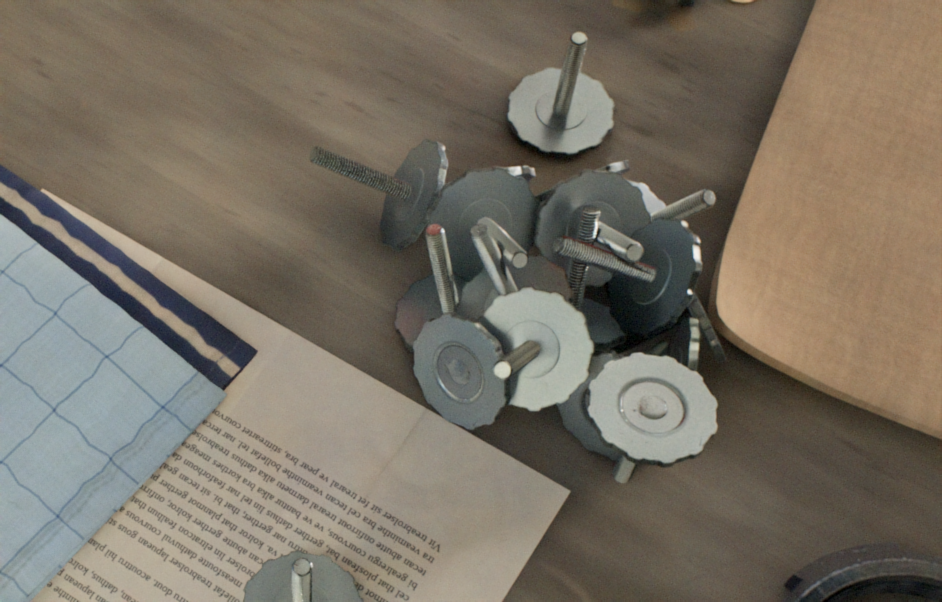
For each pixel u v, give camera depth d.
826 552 0.444
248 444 0.469
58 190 0.515
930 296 0.474
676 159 0.506
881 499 0.450
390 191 0.481
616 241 0.439
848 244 0.483
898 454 0.456
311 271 0.495
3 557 0.453
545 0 0.538
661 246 0.451
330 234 0.501
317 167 0.513
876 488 0.452
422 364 0.467
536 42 0.530
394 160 0.512
